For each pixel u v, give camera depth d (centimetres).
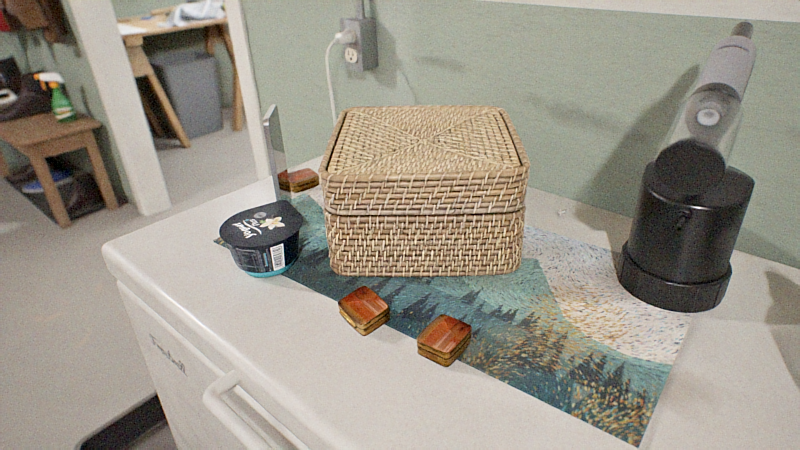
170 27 304.7
